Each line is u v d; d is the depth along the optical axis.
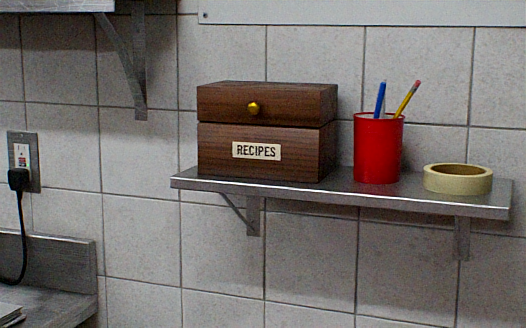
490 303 1.027
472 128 0.990
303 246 1.114
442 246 1.036
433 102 1.001
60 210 1.268
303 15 1.040
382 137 0.926
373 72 1.023
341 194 0.899
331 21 1.027
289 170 0.952
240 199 1.137
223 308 1.187
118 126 1.192
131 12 1.142
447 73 0.987
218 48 1.101
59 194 1.262
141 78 1.158
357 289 1.096
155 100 1.158
